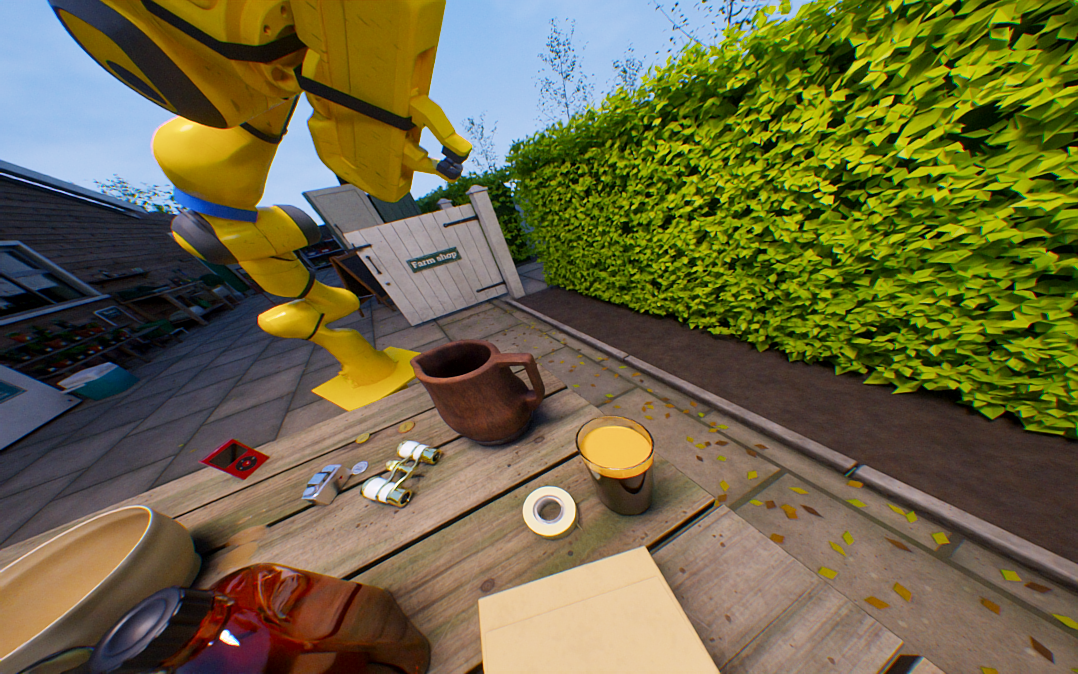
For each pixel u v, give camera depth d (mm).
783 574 226
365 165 267
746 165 984
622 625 191
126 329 4516
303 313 767
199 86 229
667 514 282
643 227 1566
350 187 3172
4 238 3796
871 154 782
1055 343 684
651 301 1780
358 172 279
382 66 179
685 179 1207
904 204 780
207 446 1701
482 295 2822
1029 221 655
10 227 3951
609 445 248
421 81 203
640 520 283
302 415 1780
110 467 1726
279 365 2644
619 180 1507
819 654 189
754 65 846
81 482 1651
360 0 151
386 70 180
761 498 831
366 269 3358
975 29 567
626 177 1476
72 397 2817
